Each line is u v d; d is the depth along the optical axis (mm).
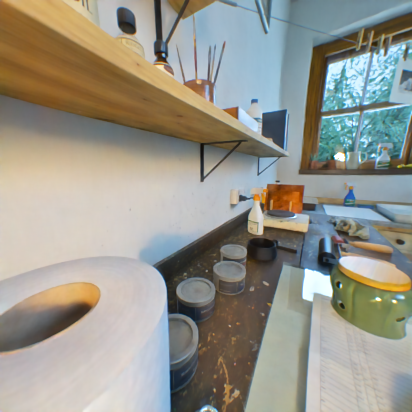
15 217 265
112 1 357
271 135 1167
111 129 372
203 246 672
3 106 248
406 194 1570
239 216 984
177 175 566
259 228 856
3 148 250
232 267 493
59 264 147
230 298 438
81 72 178
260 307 408
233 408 240
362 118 1758
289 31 1819
